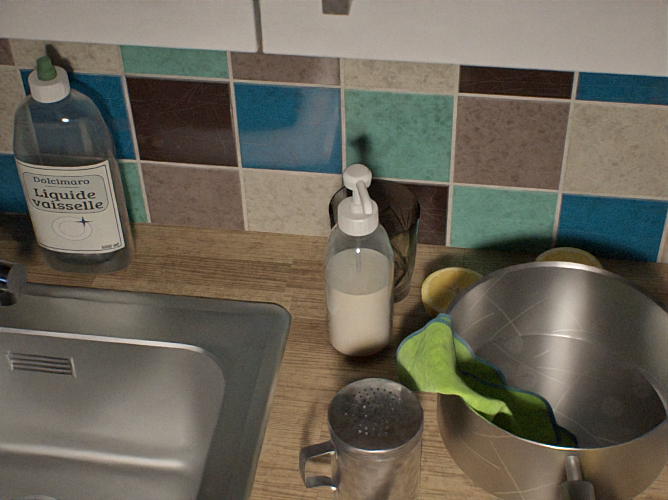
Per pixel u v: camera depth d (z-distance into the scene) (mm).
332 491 925
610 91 990
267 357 1031
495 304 1001
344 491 889
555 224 1101
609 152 1034
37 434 1148
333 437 856
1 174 1161
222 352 1038
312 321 1067
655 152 1026
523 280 992
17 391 1117
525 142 1039
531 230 1108
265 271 1119
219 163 1109
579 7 558
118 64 1048
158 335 1056
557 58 579
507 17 568
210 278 1114
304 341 1049
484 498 916
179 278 1115
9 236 1168
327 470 941
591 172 1051
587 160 1043
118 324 1068
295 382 1012
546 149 1041
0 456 1154
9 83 1081
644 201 1065
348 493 886
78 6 600
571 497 802
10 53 1058
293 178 1108
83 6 600
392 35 584
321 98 1040
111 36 610
